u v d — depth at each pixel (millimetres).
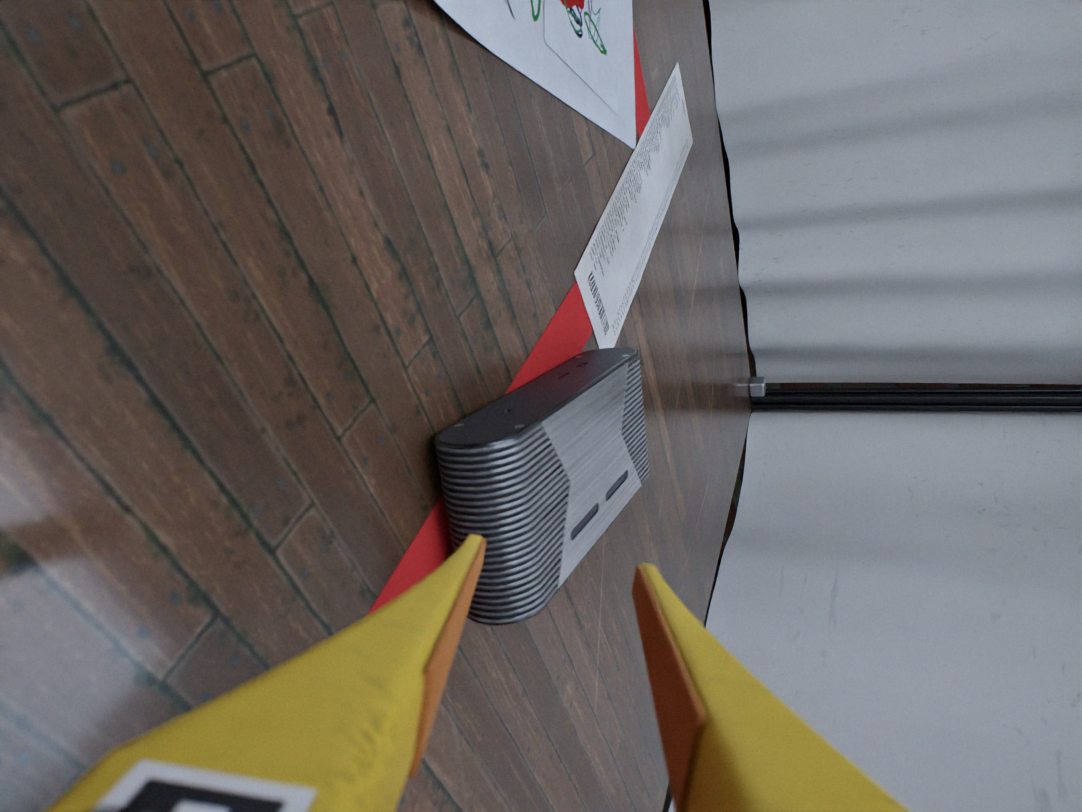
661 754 533
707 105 656
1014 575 621
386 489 236
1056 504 692
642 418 368
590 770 403
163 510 163
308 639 204
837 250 758
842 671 600
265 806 65
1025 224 686
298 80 200
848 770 90
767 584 684
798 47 644
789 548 719
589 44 392
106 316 151
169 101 164
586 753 397
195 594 171
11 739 135
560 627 364
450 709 272
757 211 756
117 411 153
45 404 140
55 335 142
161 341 162
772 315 841
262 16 188
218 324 176
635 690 476
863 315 797
